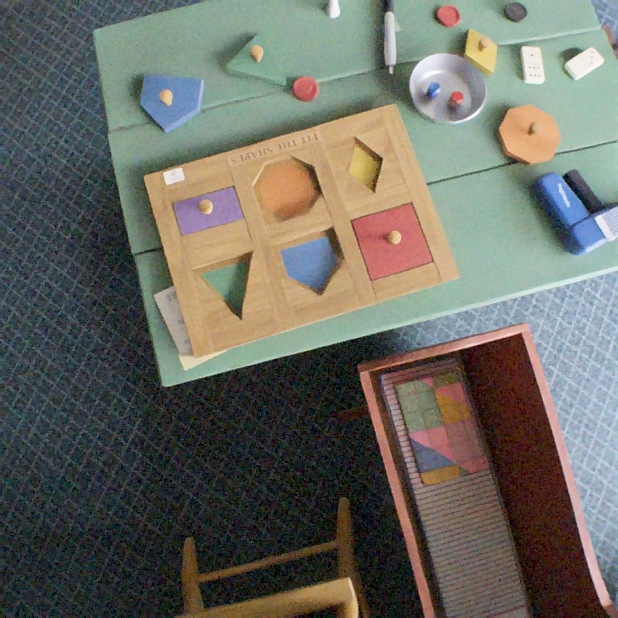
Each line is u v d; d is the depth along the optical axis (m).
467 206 0.540
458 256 0.530
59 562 1.162
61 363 1.242
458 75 0.559
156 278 0.525
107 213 1.307
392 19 0.565
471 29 0.566
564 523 0.880
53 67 1.380
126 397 1.229
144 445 1.210
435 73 0.561
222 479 1.198
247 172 0.530
